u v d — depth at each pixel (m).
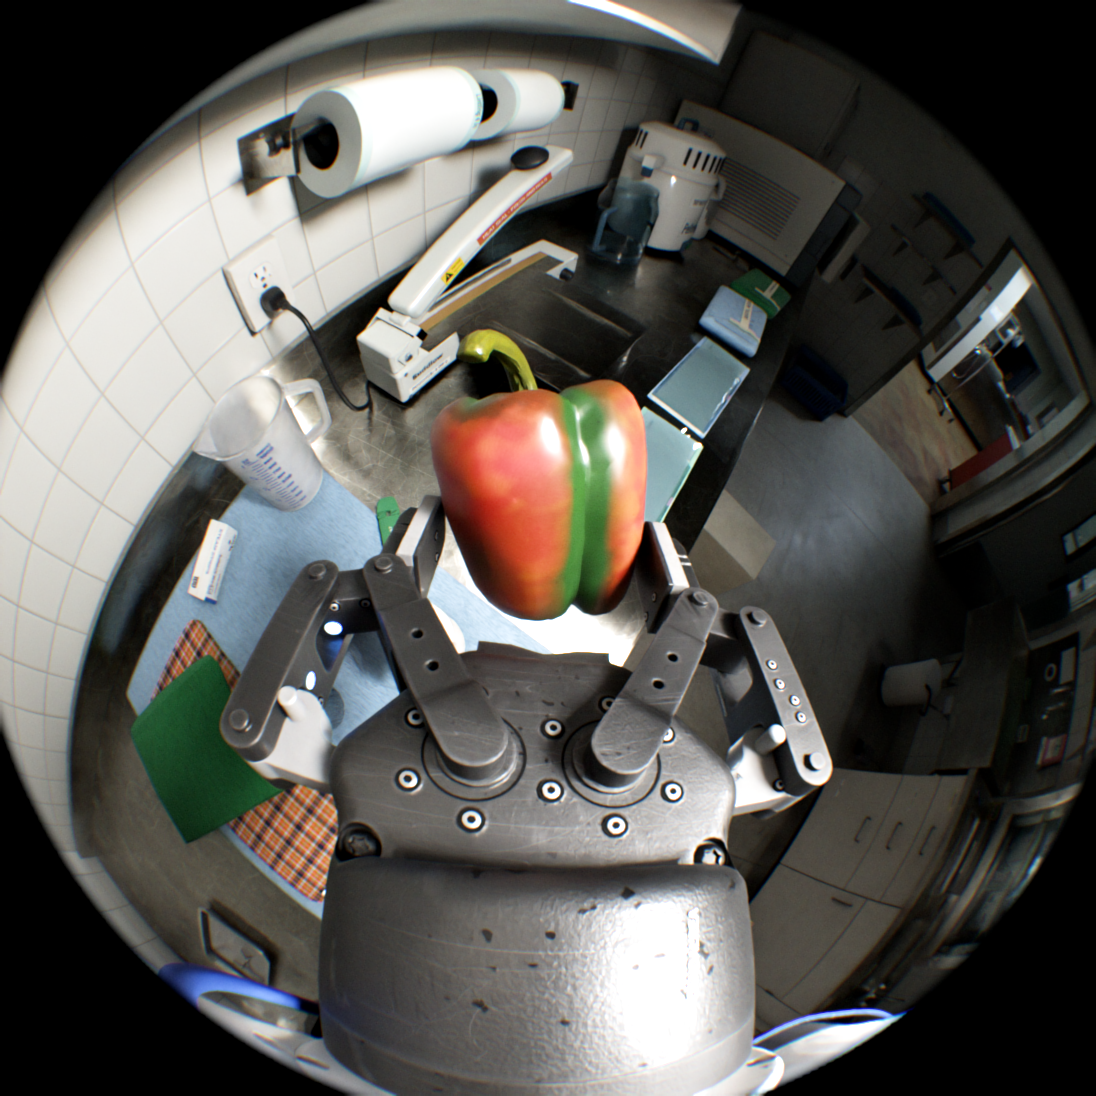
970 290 0.705
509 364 0.116
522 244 0.705
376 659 0.434
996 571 1.421
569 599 0.136
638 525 0.132
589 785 0.065
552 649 0.471
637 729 0.068
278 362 0.425
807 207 0.602
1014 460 1.093
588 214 0.791
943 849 0.418
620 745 0.065
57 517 0.158
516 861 0.052
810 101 0.334
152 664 0.356
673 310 0.701
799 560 1.627
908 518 1.904
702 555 1.323
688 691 1.378
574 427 0.115
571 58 0.250
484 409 0.107
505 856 0.052
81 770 0.175
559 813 0.061
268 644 0.075
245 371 0.398
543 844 0.055
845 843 0.876
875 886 0.581
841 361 1.783
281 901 0.290
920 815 0.641
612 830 0.058
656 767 0.070
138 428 0.265
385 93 0.125
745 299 0.715
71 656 0.211
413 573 0.113
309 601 0.088
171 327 0.233
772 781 0.073
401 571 0.103
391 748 0.065
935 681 1.173
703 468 0.583
